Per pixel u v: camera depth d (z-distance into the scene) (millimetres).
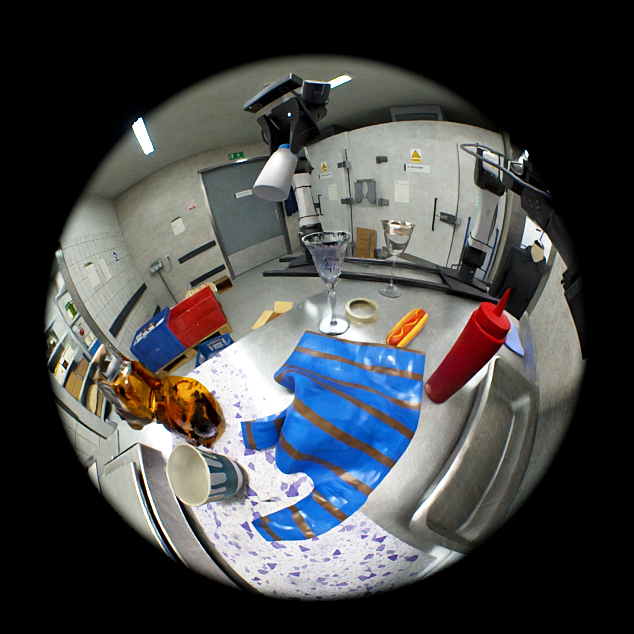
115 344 695
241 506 117
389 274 517
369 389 233
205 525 70
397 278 453
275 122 126
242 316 1950
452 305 364
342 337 338
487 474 73
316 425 163
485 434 126
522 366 166
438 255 1500
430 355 270
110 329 650
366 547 59
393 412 191
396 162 1102
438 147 591
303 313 413
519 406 108
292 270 561
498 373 165
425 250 1614
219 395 263
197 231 1971
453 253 1372
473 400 180
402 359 251
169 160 759
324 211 2537
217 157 1335
